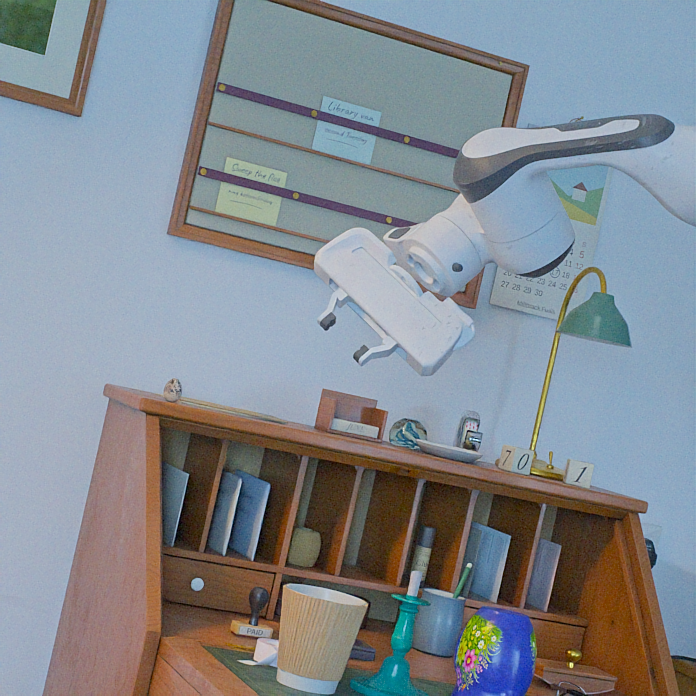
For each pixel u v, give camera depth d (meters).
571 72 2.793
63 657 2.456
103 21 2.511
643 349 2.881
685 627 2.952
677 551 2.935
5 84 2.457
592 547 2.679
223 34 2.559
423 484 2.715
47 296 2.511
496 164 1.904
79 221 2.520
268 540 2.513
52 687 2.478
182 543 2.469
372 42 2.649
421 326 1.986
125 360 2.561
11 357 2.499
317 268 2.028
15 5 2.457
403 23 2.681
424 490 2.713
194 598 2.413
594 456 2.863
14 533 2.520
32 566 2.533
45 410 2.523
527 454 2.575
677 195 1.844
